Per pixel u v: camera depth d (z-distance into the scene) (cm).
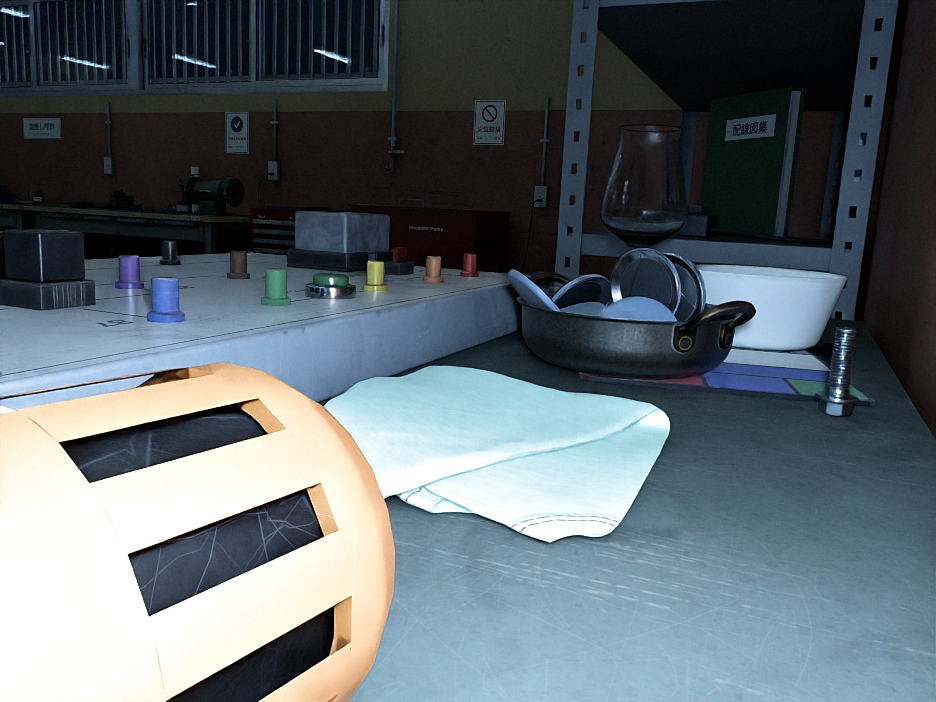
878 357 66.6
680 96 200.8
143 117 565.7
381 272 57.5
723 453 36.6
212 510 11.4
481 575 23.2
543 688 17.8
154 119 561.9
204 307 44.4
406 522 26.8
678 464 34.6
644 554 25.2
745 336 64.6
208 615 10.7
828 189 216.4
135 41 559.8
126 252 591.8
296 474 12.8
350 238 72.8
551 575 23.4
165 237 481.8
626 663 18.9
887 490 32.5
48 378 26.5
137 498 10.7
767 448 37.8
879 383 55.3
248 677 12.0
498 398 40.1
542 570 23.7
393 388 38.4
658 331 48.5
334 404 34.0
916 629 21.3
